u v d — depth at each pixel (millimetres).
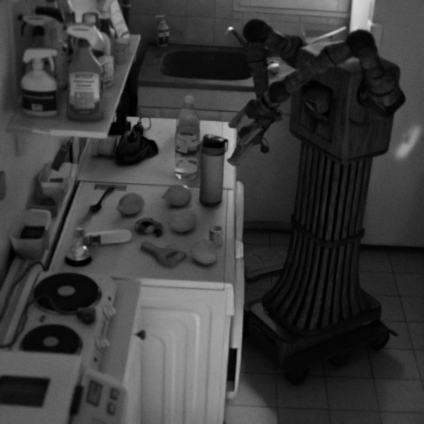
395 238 4301
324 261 3300
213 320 2629
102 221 2843
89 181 3094
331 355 3400
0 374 1681
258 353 3597
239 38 4373
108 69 2605
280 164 4245
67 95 2384
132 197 2854
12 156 2518
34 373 1690
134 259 2649
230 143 3423
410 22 3742
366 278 4132
